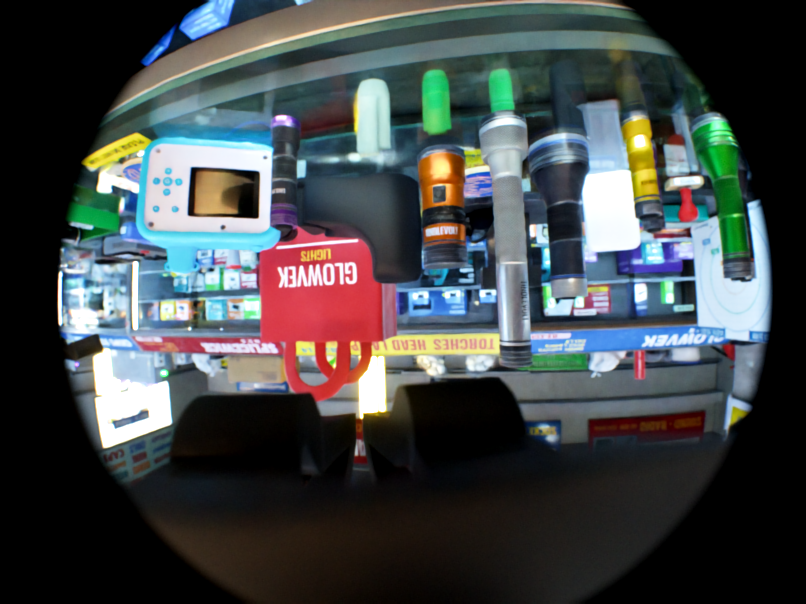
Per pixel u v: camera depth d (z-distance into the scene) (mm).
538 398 8594
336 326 542
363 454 9264
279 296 570
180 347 1998
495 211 260
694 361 1625
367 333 531
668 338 1513
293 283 565
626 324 1496
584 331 1538
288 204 243
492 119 251
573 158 281
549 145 289
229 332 1849
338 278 543
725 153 219
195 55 187
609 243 368
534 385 8627
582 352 1631
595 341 1574
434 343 1700
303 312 559
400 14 163
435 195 304
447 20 160
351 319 539
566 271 292
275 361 2023
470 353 1722
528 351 247
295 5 175
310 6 173
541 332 1568
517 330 247
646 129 236
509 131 246
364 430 111
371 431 93
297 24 173
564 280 293
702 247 531
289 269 568
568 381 8482
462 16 159
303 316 559
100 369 2277
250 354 1942
